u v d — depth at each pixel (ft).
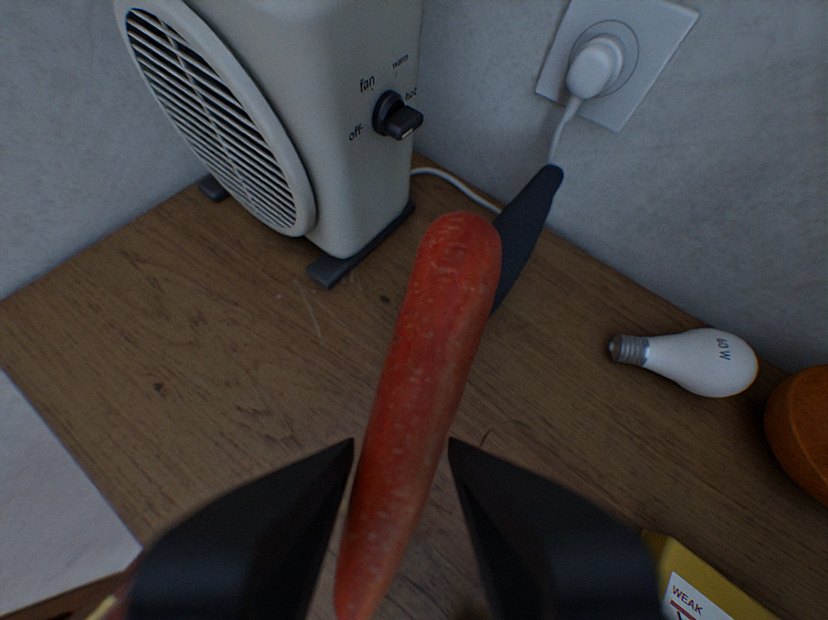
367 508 0.353
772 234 0.885
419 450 0.367
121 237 1.122
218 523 0.214
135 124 1.052
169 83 0.865
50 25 0.802
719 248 0.990
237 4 0.511
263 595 0.276
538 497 0.254
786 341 1.054
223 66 0.588
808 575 0.816
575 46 0.848
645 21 0.739
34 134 0.888
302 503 0.265
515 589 0.282
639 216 1.073
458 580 0.766
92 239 1.147
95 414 0.872
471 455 0.358
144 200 1.208
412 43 0.684
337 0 0.505
